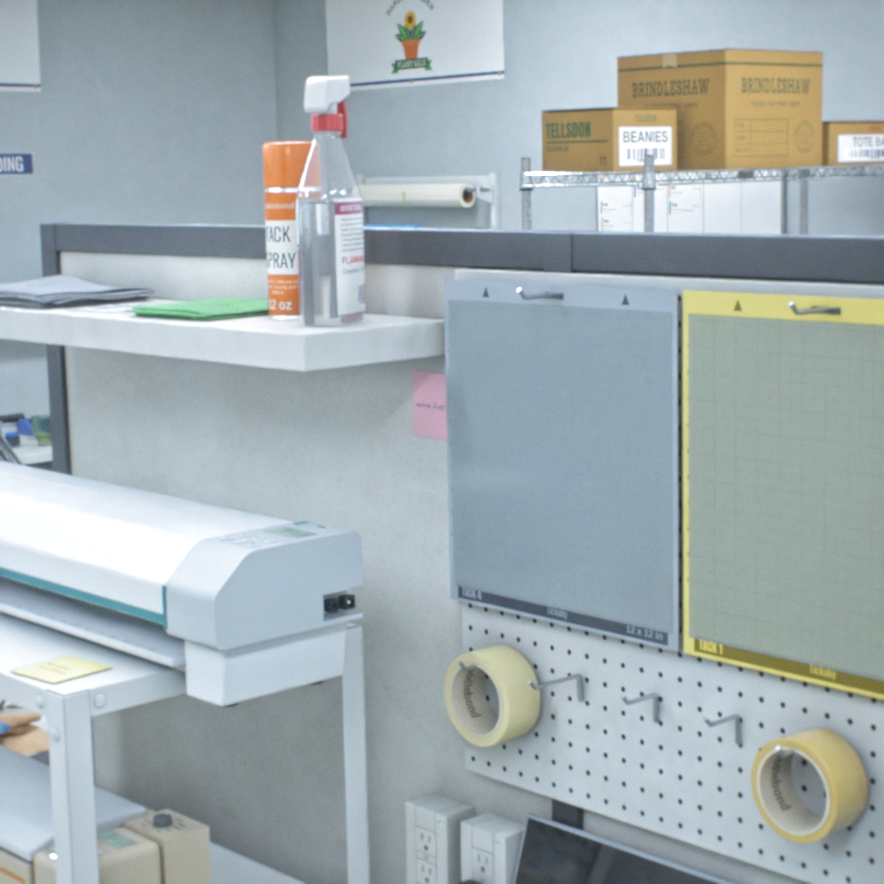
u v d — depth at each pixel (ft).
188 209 24.295
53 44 22.731
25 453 20.091
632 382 5.983
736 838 5.966
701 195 19.790
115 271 8.424
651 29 20.081
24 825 6.789
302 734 7.772
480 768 6.851
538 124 21.499
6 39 22.289
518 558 6.475
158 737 8.613
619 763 6.316
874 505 5.353
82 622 6.890
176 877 6.720
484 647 6.757
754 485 5.670
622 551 6.102
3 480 7.727
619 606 6.141
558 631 6.462
